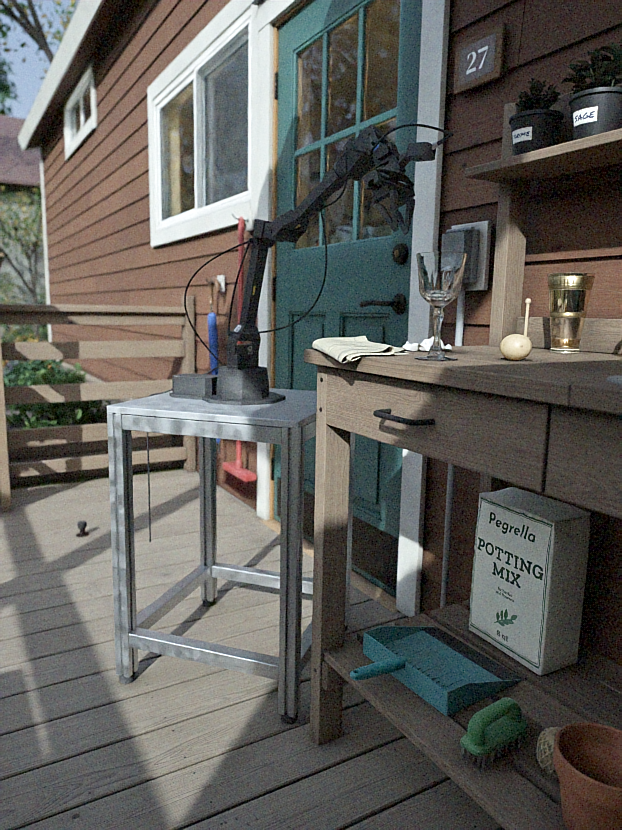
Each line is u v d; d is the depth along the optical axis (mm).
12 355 3052
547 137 1265
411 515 1879
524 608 1265
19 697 1501
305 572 2249
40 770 1267
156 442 3607
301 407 1483
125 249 4701
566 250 1386
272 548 2461
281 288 2571
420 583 1891
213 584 1968
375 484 2095
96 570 2228
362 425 1126
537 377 769
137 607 1960
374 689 1192
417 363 949
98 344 3247
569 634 1263
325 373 1223
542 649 1235
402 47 1824
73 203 6355
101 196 5229
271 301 2631
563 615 1243
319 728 1345
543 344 1398
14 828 1129
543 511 1244
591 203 1333
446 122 1688
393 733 1396
